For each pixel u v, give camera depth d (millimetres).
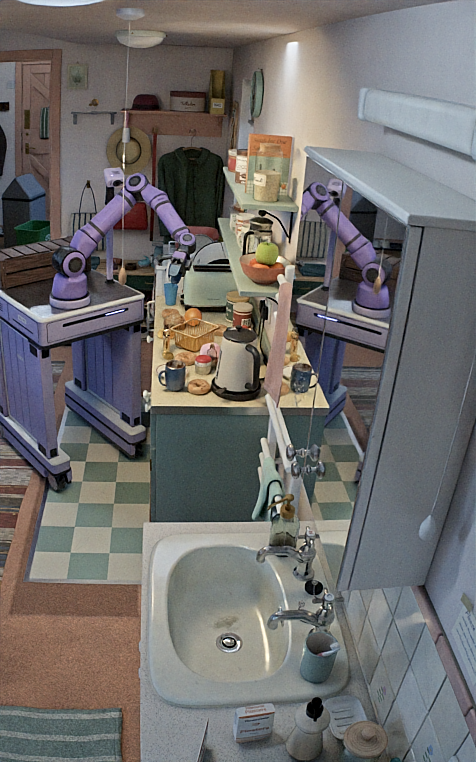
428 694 972
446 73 960
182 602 1605
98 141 4604
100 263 4919
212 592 1658
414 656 1048
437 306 803
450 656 910
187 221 4936
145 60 4355
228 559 1662
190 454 2379
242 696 1228
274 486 1993
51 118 4462
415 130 923
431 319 811
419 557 1015
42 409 2940
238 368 2285
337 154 1201
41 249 3130
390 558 1007
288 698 1234
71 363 4448
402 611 1121
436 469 929
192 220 4922
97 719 2017
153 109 4347
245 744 1137
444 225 743
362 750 1030
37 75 6723
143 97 4307
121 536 2914
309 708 1061
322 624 1340
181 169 4698
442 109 822
